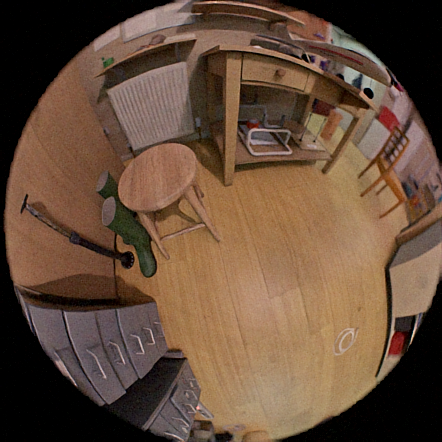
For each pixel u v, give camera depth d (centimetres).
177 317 57.5
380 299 50.2
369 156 123.2
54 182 21.9
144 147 103.2
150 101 61.5
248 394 34.0
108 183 50.9
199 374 42.2
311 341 48.9
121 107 54.6
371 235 75.8
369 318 45.8
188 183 36.3
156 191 34.6
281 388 34.1
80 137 34.0
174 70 46.3
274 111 99.0
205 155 104.4
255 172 96.8
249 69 27.7
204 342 52.2
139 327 35.6
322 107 162.3
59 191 25.7
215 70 40.6
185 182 35.6
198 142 112.8
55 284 16.9
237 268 69.3
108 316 23.7
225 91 36.2
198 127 97.0
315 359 41.9
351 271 65.2
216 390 36.3
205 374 42.4
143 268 62.5
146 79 45.0
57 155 20.7
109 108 54.5
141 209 32.7
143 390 14.1
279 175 96.4
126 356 20.3
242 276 67.6
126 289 61.3
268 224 79.7
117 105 51.7
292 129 98.2
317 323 53.7
